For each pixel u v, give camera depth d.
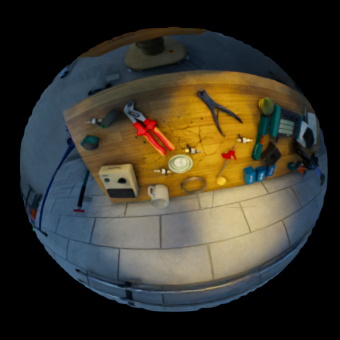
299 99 0.344
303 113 0.398
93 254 0.494
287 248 0.333
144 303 0.233
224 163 0.610
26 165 1.484
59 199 0.879
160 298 0.297
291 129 0.439
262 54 0.620
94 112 0.422
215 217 0.613
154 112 0.450
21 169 1.505
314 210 0.387
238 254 0.429
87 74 0.876
